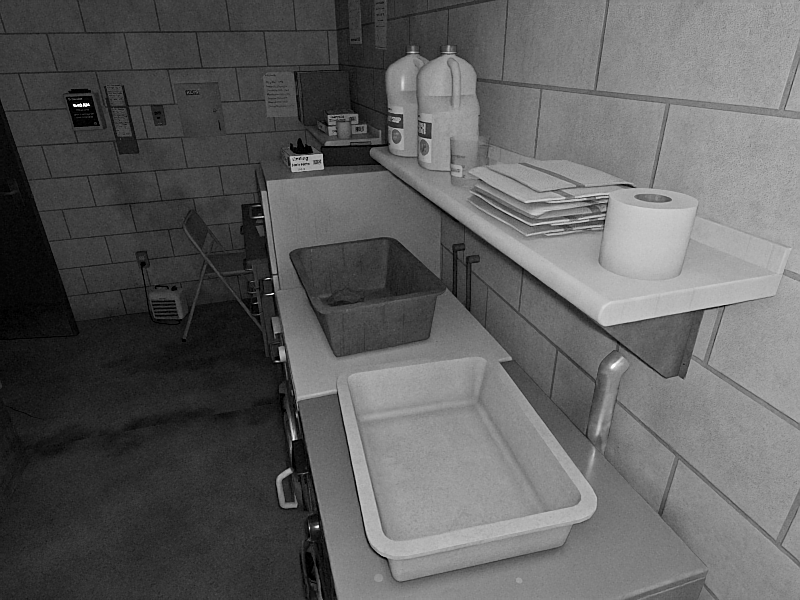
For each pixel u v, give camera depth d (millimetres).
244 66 3275
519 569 861
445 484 1027
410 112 1459
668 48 850
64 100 2991
